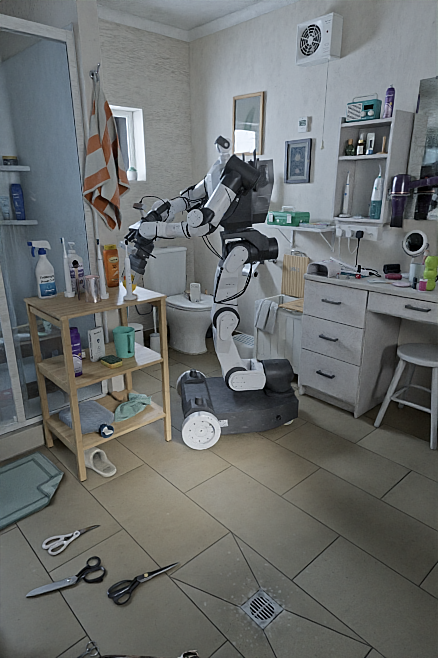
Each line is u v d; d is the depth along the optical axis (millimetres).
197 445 2255
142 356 2215
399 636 1350
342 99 2646
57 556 1635
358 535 1723
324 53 2552
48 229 2700
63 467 2139
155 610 1428
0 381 2947
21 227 2943
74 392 1896
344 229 2613
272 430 2445
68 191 2390
